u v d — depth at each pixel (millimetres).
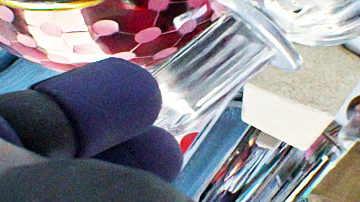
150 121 97
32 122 84
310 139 346
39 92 88
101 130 90
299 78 295
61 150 86
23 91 89
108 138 92
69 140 87
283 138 375
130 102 93
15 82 358
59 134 85
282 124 341
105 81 92
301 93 294
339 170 68
